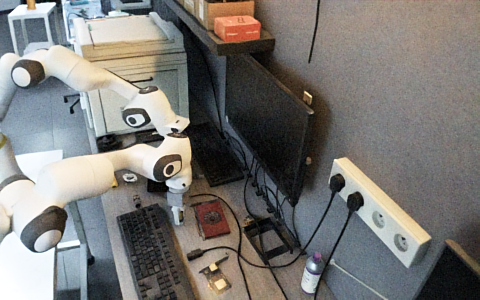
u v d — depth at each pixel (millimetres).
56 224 841
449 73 650
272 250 1273
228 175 1545
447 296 618
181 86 1758
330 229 1105
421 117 727
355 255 1016
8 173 1521
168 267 1168
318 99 1029
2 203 830
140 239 1245
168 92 1746
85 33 1577
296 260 1249
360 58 849
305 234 1253
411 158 770
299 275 1202
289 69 1139
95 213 2623
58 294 2087
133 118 1347
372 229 866
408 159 778
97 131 1701
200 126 1831
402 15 719
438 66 668
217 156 1644
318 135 1064
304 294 1148
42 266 1269
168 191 1268
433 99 693
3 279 1200
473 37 591
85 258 2068
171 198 1265
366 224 947
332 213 1078
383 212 821
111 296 2116
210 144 1713
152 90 1320
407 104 752
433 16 655
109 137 1731
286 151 1050
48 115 3606
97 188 940
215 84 1788
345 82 913
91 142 1709
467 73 617
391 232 810
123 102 1678
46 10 3883
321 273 1058
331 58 944
